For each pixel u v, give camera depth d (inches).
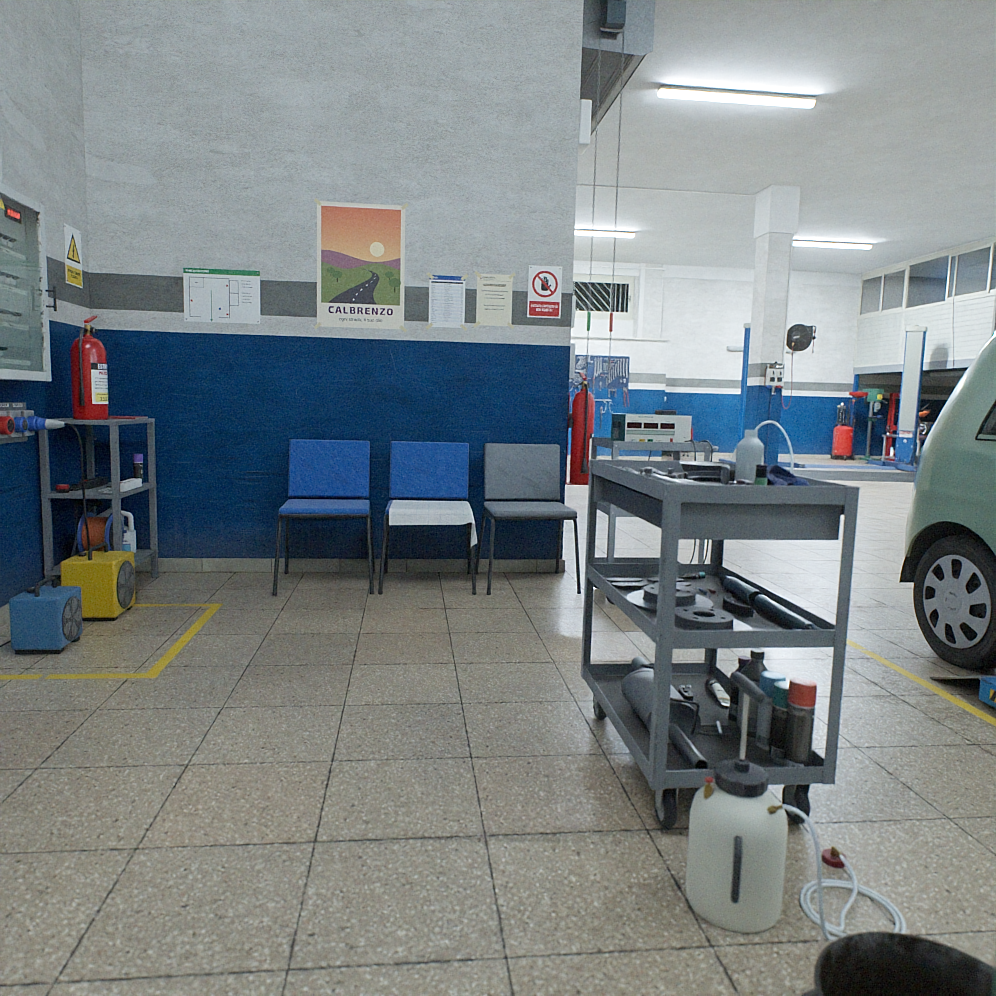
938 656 126.99
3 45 129.18
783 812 59.85
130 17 159.50
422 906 60.65
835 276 647.42
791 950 56.79
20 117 135.10
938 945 50.62
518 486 174.25
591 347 564.00
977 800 79.69
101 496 143.96
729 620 72.30
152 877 63.41
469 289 173.73
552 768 84.28
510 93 169.58
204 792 77.24
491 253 173.30
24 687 103.43
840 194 414.73
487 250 173.13
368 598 154.67
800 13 227.44
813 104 287.00
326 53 164.47
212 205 165.64
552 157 172.23
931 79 269.81
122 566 136.10
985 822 75.41
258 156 165.47
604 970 54.28
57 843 67.85
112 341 166.75
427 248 171.64
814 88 279.86
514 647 125.91
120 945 55.50
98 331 166.20
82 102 160.37
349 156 167.49
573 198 173.82
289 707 99.05
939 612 125.09
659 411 159.22
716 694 91.55
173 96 162.20
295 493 168.43
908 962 51.24
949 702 106.74
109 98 160.91
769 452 418.69
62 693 101.71
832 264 611.05
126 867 64.66
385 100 166.92
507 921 59.16
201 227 165.94
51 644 116.09
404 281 171.96
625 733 79.06
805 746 72.12
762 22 233.29
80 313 160.77
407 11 165.23
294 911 59.67
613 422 156.80
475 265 173.24
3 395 130.67
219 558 174.51
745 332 551.19
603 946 56.69
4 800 74.74
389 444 175.97
